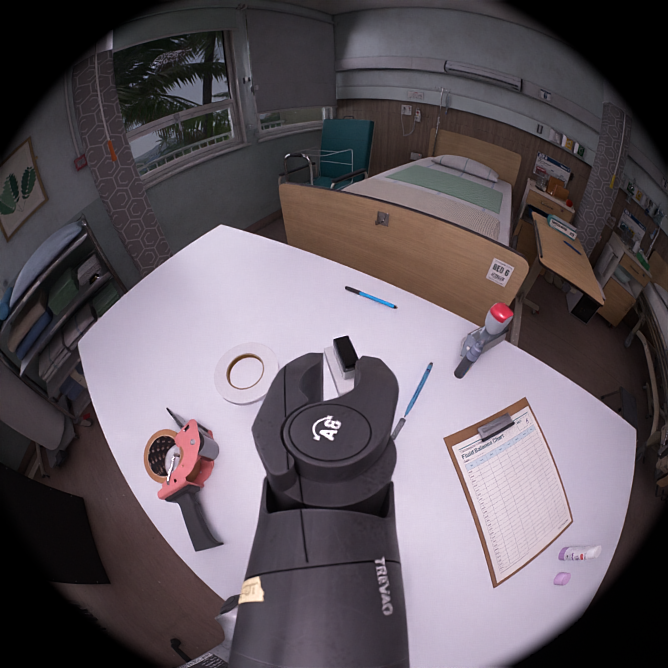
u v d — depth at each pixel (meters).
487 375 0.445
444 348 0.493
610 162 0.586
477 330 0.425
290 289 0.623
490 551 0.232
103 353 0.517
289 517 0.073
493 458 0.337
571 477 0.272
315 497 0.084
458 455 0.351
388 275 0.899
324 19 0.981
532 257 1.726
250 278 0.662
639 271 0.838
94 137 0.508
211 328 0.553
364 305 0.577
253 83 1.258
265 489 0.095
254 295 0.616
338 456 0.090
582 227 1.187
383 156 2.408
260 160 1.924
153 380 0.465
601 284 1.323
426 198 1.025
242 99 1.342
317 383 0.176
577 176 1.123
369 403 0.123
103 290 1.171
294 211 0.949
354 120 1.723
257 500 0.326
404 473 0.347
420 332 0.522
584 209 1.091
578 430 0.330
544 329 1.451
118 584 0.428
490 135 1.500
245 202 2.080
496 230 0.880
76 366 0.991
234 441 0.389
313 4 0.714
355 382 0.173
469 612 0.160
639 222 0.750
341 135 1.889
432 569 0.236
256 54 1.029
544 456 0.316
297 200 0.894
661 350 0.577
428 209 0.936
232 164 1.720
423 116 1.761
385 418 0.112
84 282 0.900
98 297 1.129
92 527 0.630
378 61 1.410
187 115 1.131
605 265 1.234
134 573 0.534
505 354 0.473
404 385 0.447
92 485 0.818
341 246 0.941
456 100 1.396
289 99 1.634
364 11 0.852
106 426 0.384
